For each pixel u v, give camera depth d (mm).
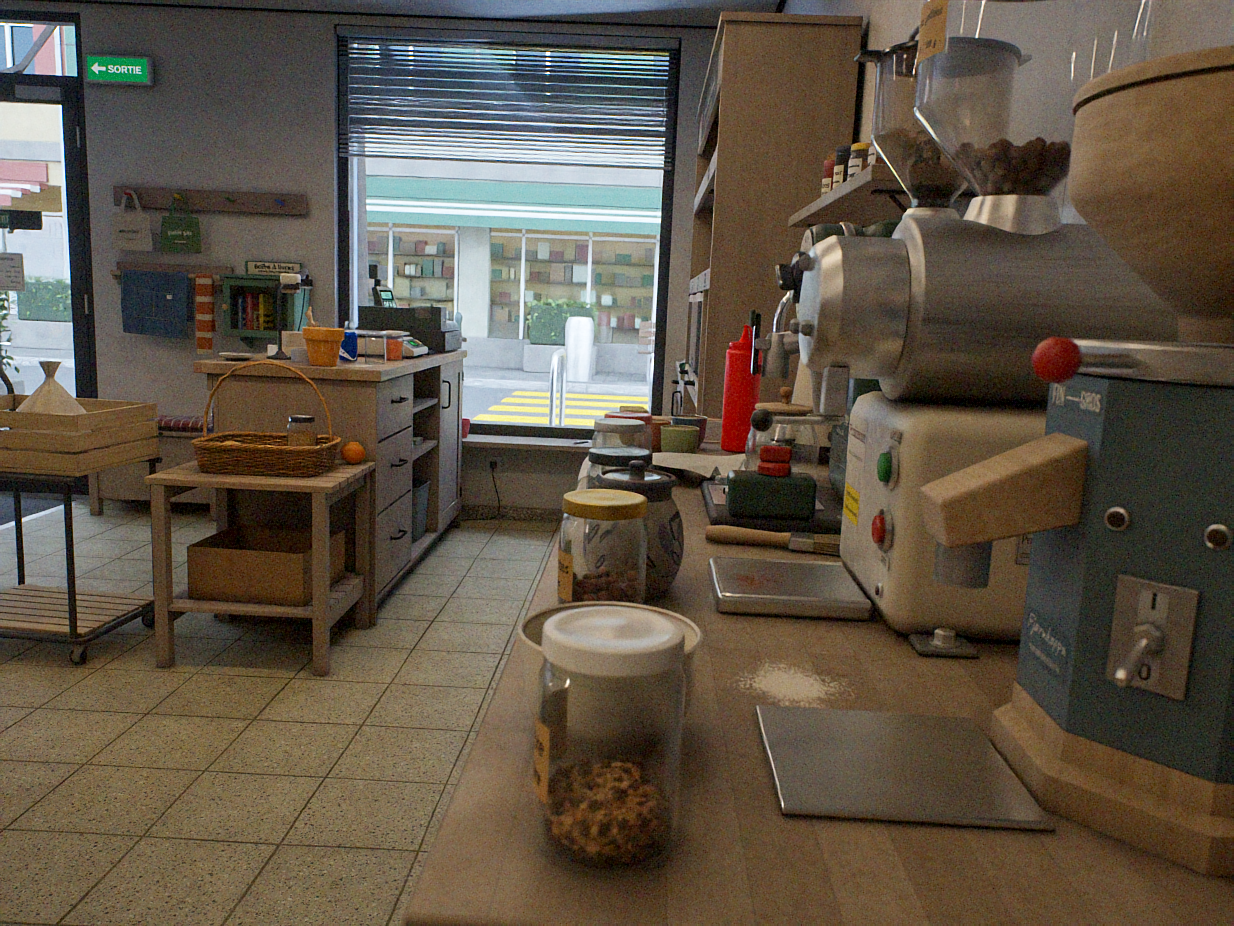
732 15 2582
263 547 3400
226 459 3028
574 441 5179
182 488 3093
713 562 1011
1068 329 839
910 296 858
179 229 5014
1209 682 511
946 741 641
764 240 2677
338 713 2768
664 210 5063
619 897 467
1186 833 515
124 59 4934
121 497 4961
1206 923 469
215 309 5165
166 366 5223
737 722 669
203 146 5033
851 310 860
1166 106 498
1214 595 506
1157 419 519
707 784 580
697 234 4071
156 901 1897
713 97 3038
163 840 2104
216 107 5000
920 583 837
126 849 2066
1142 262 560
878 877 493
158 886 1944
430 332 4431
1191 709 519
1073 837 541
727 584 938
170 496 3018
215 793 2306
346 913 1883
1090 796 550
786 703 704
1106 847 532
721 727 660
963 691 744
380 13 4897
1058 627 583
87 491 5369
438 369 4392
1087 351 553
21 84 5058
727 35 2596
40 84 5033
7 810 2198
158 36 4955
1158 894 491
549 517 5274
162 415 5063
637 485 908
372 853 2086
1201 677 514
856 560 982
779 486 1217
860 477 982
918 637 840
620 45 4896
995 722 646
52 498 5286
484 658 3237
